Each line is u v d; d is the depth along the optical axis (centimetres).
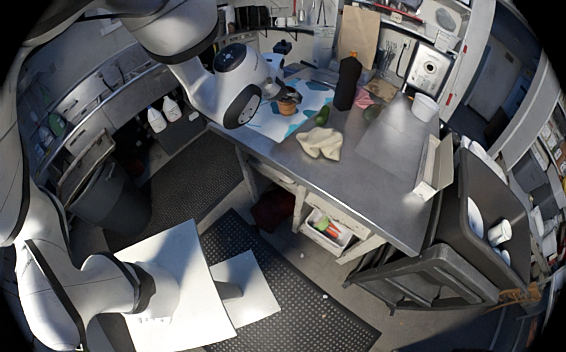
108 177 79.5
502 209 34.7
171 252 41.9
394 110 79.5
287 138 65.9
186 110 163.2
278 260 117.6
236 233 128.2
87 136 86.0
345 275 111.0
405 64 104.8
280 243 125.0
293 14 101.6
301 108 76.6
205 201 143.0
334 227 117.9
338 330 90.1
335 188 53.9
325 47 92.1
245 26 138.8
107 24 63.8
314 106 77.6
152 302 26.9
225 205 141.6
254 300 101.9
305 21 127.1
